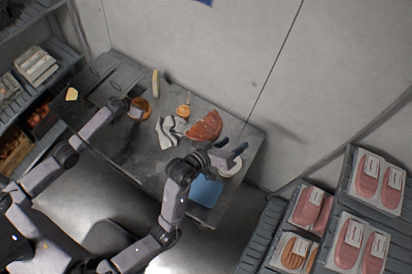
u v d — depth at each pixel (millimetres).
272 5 730
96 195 1616
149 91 1292
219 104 1312
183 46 1101
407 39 559
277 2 713
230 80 1119
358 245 614
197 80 1248
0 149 1368
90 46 1609
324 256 611
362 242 636
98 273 513
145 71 1371
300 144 1215
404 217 721
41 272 416
